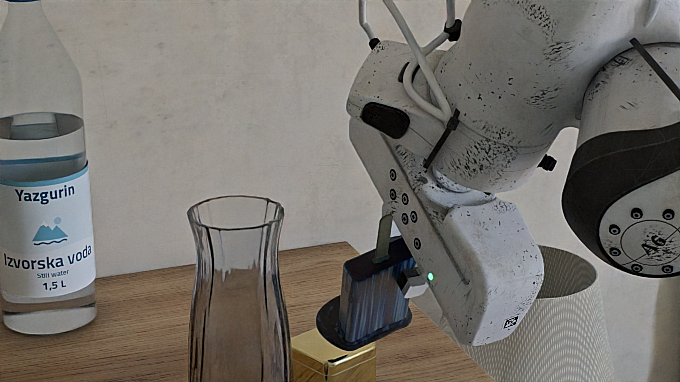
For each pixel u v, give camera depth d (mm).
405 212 898
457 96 781
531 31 722
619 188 682
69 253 1134
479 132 781
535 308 1248
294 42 1285
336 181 1353
